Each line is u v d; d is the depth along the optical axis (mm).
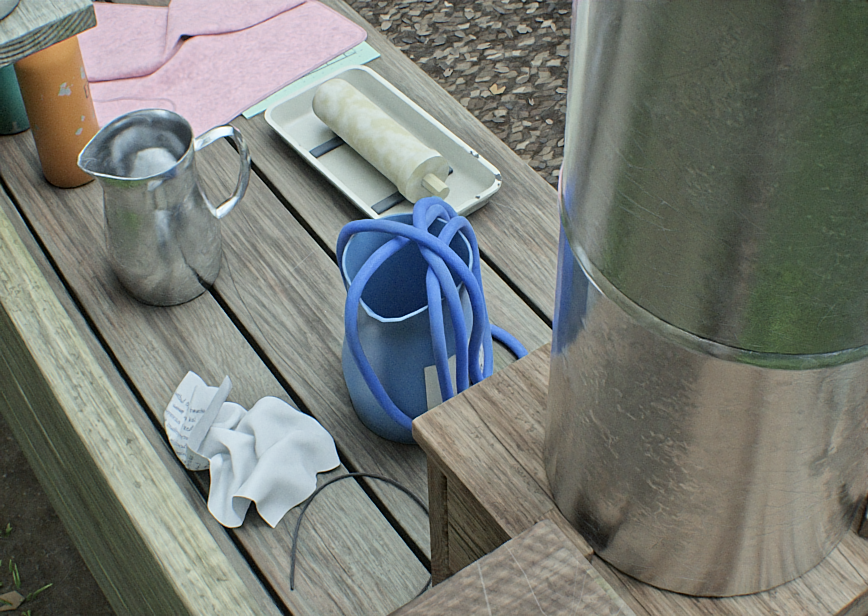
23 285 540
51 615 1921
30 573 1971
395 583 1055
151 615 594
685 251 575
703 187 544
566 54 2783
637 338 637
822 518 724
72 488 656
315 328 1240
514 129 2626
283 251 1308
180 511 464
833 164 510
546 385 889
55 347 517
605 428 706
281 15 1569
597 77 566
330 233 1322
